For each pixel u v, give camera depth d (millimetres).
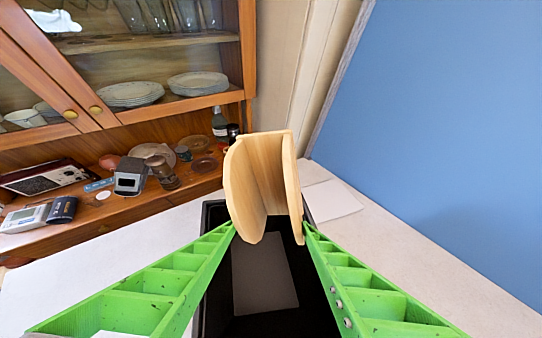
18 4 330
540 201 347
